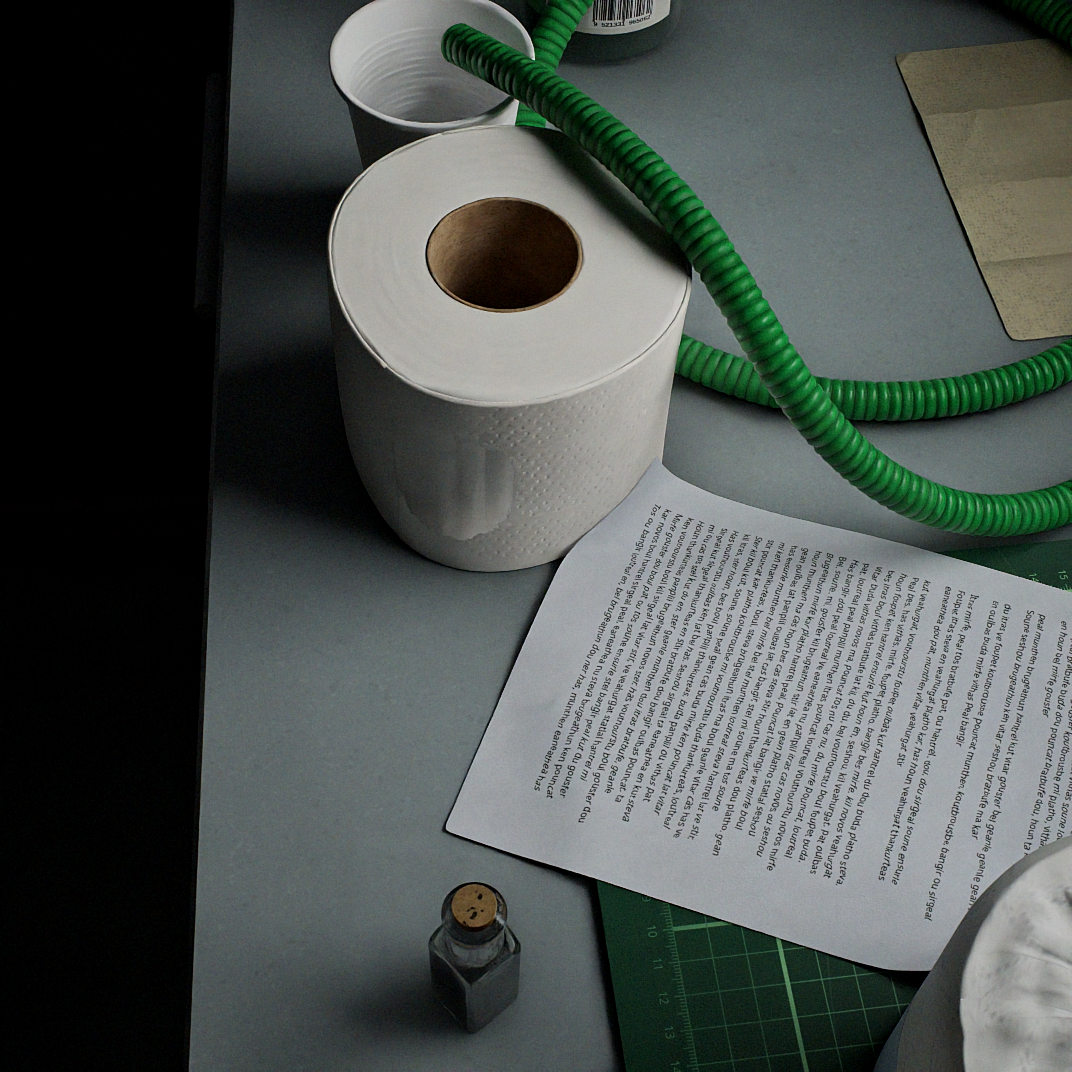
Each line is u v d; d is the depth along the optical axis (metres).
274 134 0.693
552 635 0.564
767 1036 0.493
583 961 0.507
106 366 1.424
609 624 0.566
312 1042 0.492
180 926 1.408
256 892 0.516
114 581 1.588
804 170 0.690
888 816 0.531
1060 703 0.554
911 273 0.661
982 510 0.567
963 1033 0.390
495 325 0.523
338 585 0.577
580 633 0.564
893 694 0.555
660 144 0.696
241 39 0.724
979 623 0.570
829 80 0.719
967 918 0.411
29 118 1.203
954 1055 0.389
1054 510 0.580
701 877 0.518
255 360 0.629
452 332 0.521
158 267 1.333
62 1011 1.367
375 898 0.516
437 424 0.520
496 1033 0.495
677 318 0.526
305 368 0.627
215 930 0.510
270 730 0.546
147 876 1.431
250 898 0.515
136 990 1.378
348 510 0.593
